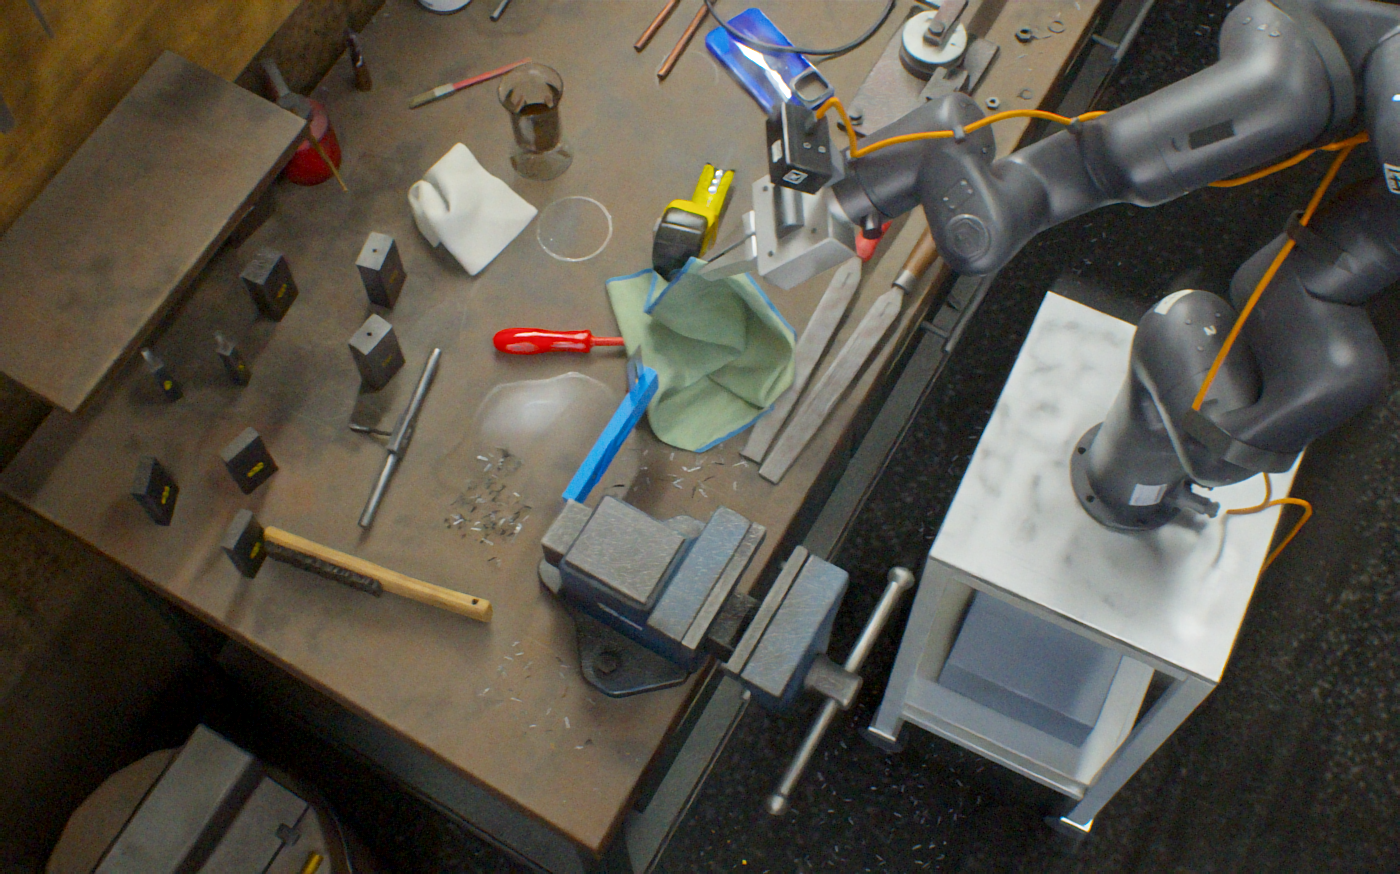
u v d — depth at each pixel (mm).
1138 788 2360
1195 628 1670
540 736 1537
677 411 1672
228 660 2251
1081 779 2146
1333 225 1346
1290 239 1369
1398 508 2531
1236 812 2342
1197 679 1665
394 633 1582
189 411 1688
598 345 1695
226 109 1531
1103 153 1393
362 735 2203
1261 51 1269
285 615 1593
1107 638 1682
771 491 1636
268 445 1670
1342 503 2537
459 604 1555
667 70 1846
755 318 1704
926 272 1737
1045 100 1850
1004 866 2318
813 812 2356
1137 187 1329
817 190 1426
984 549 1711
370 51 1876
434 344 1714
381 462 1659
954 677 2153
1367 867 2306
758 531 1430
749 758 2391
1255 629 2455
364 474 1654
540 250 1760
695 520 1607
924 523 2539
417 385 1676
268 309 1710
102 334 1433
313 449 1667
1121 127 1326
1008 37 1864
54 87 1450
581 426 1671
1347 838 2323
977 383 2638
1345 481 2552
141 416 1687
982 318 2688
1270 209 2763
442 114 1837
